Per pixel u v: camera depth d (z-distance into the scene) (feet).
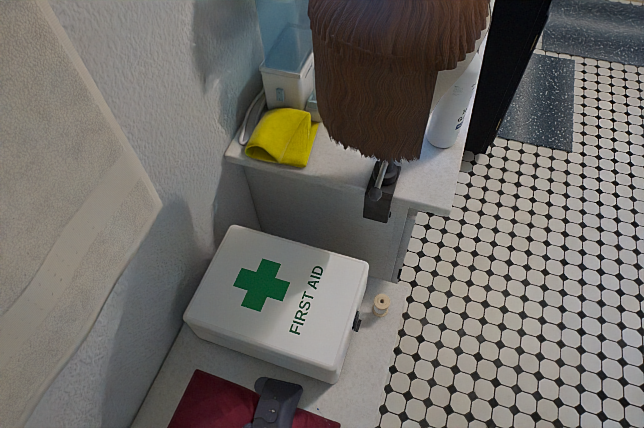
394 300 2.560
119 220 1.303
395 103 1.411
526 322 4.516
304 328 2.165
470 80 2.029
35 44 0.890
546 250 4.973
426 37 1.238
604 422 3.973
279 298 2.258
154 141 1.832
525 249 4.989
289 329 2.165
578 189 5.432
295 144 2.427
